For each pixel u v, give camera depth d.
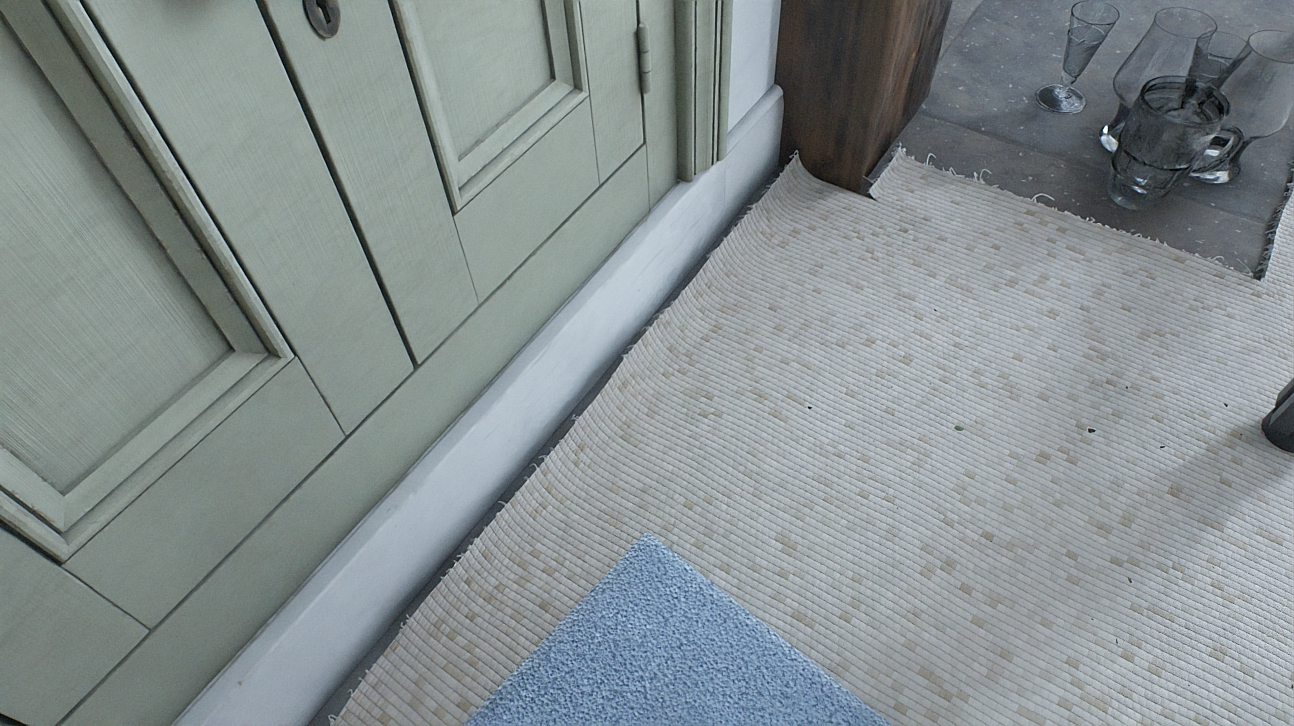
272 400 0.542
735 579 0.765
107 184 0.408
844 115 1.001
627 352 0.934
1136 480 0.807
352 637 0.705
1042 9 1.310
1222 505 0.787
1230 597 0.734
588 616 0.747
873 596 0.749
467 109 0.604
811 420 0.866
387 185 0.547
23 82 0.359
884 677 0.706
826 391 0.887
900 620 0.735
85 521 0.463
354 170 0.518
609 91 0.725
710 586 0.759
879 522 0.793
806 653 0.721
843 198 1.063
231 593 0.587
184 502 0.516
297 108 0.464
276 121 0.456
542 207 0.714
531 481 0.808
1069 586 0.747
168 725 0.589
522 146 0.650
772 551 0.780
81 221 0.405
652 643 0.730
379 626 0.736
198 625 0.572
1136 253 0.979
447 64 0.568
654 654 0.724
